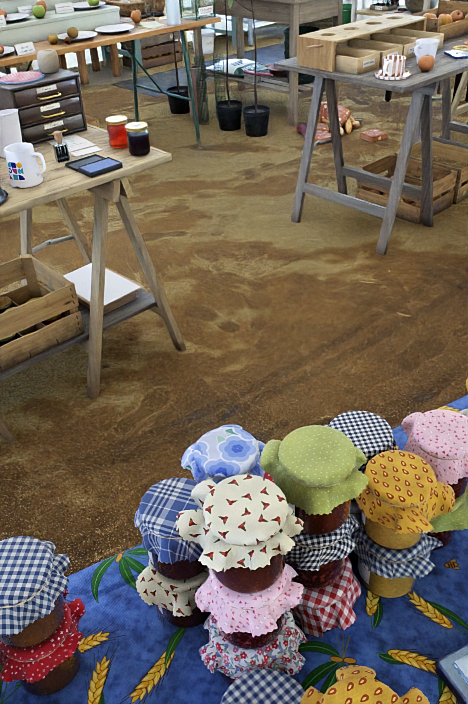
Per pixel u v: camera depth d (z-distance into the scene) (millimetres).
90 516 1834
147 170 4030
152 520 628
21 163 1780
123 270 2997
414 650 693
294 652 641
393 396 2201
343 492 585
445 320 2559
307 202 3537
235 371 2348
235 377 2320
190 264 3018
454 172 3298
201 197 3652
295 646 655
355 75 2685
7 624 565
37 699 667
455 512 748
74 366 2411
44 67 2124
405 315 2597
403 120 4633
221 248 3136
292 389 2253
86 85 5814
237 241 3190
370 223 3294
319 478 572
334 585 682
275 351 2437
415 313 2608
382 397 2199
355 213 3398
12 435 2120
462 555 786
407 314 2605
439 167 3374
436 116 4678
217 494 560
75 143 2110
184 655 699
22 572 585
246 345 2476
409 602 739
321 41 2722
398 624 718
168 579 675
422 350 2406
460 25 3196
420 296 2711
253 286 2832
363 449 694
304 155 3205
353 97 5160
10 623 566
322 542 624
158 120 4870
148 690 670
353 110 4877
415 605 735
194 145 4376
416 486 649
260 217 3405
